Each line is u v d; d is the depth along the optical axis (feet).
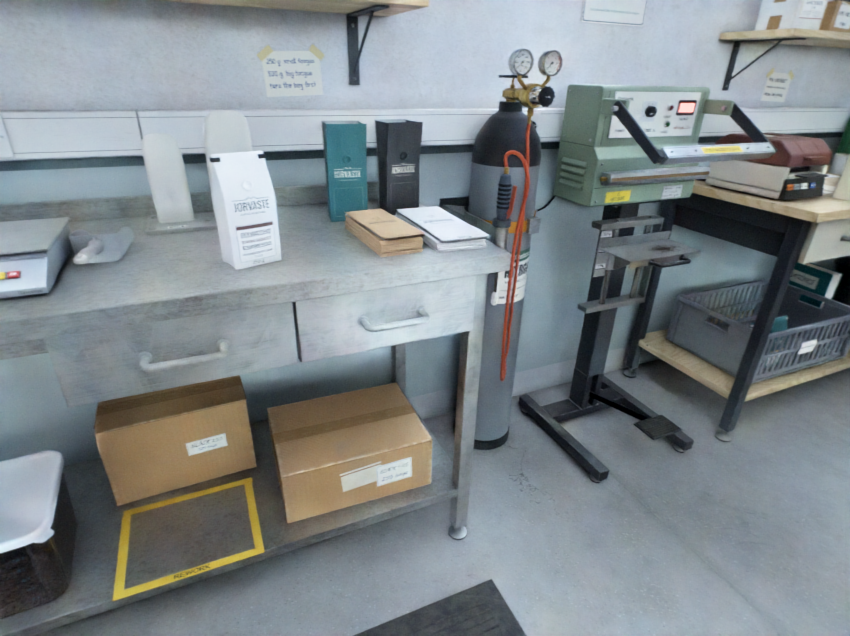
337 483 4.221
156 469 4.355
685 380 7.576
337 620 4.145
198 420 4.342
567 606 4.299
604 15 5.235
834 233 5.252
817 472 5.848
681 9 5.600
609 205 5.514
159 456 4.317
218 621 4.115
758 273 8.282
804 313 7.308
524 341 6.743
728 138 5.615
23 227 3.111
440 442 6.177
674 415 6.780
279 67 4.235
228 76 4.116
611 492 5.494
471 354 3.980
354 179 4.074
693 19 5.719
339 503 4.327
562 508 5.275
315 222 4.145
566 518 5.156
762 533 5.040
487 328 5.365
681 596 4.406
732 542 4.934
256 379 5.357
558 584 4.484
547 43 5.123
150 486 4.399
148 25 3.774
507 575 4.553
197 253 3.387
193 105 4.101
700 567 4.672
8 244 2.812
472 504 5.296
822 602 4.384
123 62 3.804
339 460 4.156
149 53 3.845
